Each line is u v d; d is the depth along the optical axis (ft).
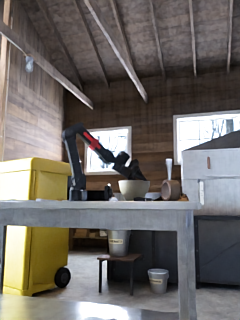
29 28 16.776
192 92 18.334
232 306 7.862
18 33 15.751
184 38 16.649
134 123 19.195
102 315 5.290
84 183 4.878
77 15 16.279
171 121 18.472
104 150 5.113
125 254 9.517
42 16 16.601
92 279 10.630
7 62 12.553
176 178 17.860
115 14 15.474
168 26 16.152
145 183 5.204
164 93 18.873
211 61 17.725
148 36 16.830
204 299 8.435
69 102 20.897
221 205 9.710
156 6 15.287
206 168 9.980
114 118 19.667
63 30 17.199
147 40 17.059
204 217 9.674
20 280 8.359
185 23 15.879
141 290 9.290
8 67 12.512
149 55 17.923
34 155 16.807
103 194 5.081
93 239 18.869
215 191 9.830
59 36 17.437
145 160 18.608
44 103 18.055
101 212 4.323
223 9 14.981
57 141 19.474
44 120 17.982
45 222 4.574
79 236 17.637
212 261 9.485
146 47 17.468
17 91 15.485
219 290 9.343
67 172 10.075
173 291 9.203
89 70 19.533
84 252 16.694
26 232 8.540
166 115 18.626
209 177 9.937
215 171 9.878
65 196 10.054
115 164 5.171
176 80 18.767
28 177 8.831
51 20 16.575
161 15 15.667
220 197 9.755
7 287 8.668
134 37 16.999
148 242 10.182
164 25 16.132
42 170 9.178
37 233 8.886
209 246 9.575
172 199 4.197
